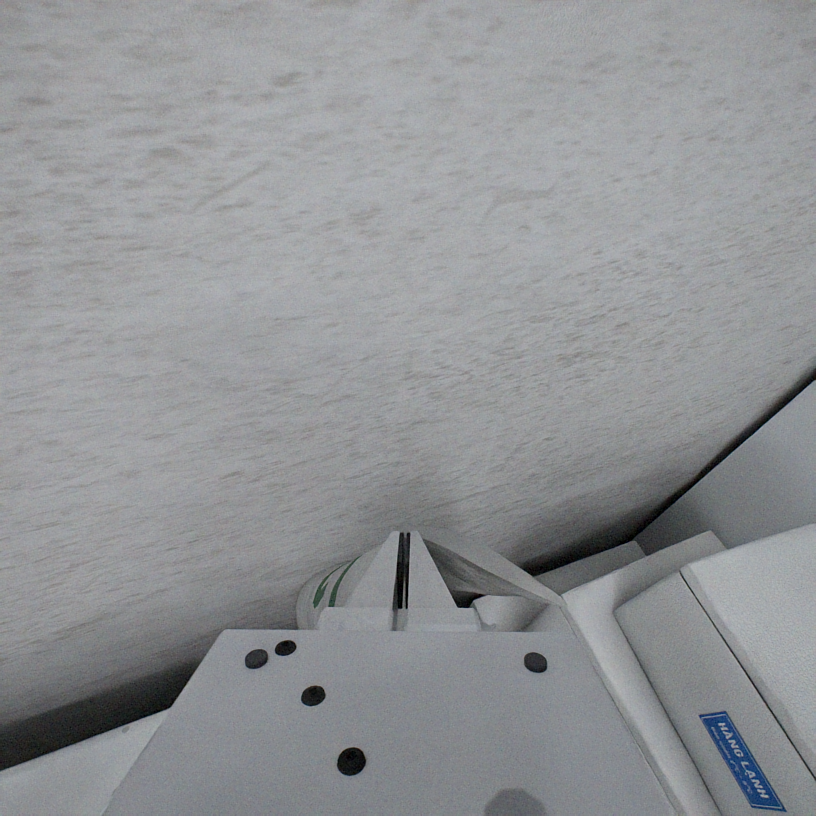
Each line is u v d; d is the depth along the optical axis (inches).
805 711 17.44
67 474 13.99
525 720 4.08
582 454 27.34
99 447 13.58
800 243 17.92
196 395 13.31
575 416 23.00
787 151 13.85
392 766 3.66
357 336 13.68
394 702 4.31
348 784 3.52
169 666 31.58
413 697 4.36
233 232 10.02
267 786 3.51
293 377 14.09
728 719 20.27
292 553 24.10
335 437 17.31
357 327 13.40
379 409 16.89
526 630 34.82
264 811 3.32
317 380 14.56
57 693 28.20
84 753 21.11
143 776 3.61
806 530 22.16
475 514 29.03
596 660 26.27
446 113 9.62
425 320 14.14
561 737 3.90
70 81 7.29
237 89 8.10
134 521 17.06
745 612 19.62
